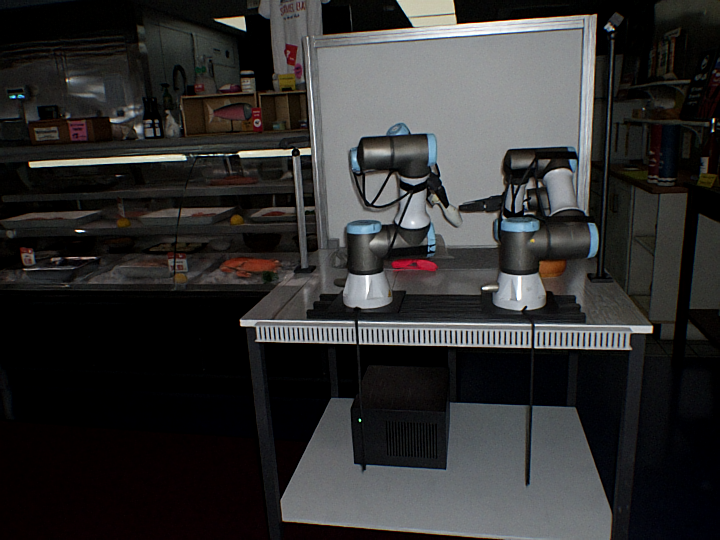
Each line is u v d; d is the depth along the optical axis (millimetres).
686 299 2889
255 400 1544
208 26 6512
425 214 1397
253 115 2855
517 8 6388
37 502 2152
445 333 1355
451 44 1985
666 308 3303
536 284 1363
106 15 5115
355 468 1895
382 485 1800
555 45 1925
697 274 3222
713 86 3178
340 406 2311
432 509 1677
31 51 5334
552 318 1342
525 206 1638
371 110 2094
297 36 2894
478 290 1613
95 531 1981
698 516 1904
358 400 1913
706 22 3534
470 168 2084
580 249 1332
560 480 1774
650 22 4644
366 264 1421
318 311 1445
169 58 5695
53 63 5326
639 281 3767
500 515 1635
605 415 2569
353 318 1431
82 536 1958
